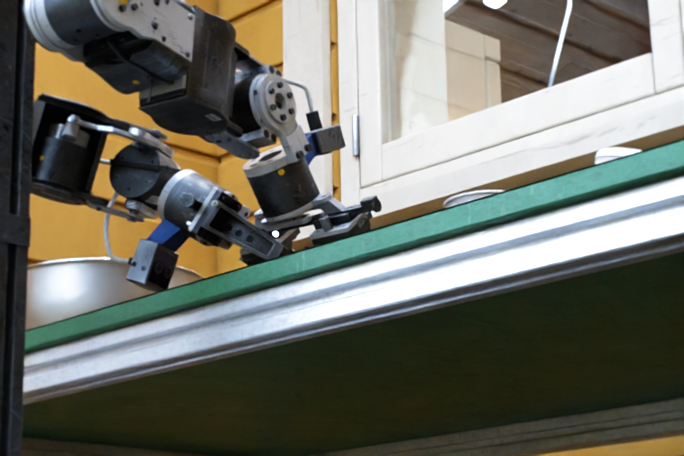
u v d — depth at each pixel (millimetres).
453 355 1580
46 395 1534
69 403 1823
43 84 2597
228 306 1310
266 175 1395
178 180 1464
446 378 1708
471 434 2093
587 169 1043
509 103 2352
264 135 1372
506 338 1501
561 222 1064
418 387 1761
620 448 2082
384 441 2188
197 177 1470
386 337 1486
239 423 1999
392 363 1616
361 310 1193
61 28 1227
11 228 1300
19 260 1300
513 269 1088
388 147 2528
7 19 1344
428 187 2356
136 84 1291
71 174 1469
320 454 2300
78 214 2592
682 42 2141
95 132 1521
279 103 1393
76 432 2049
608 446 2096
